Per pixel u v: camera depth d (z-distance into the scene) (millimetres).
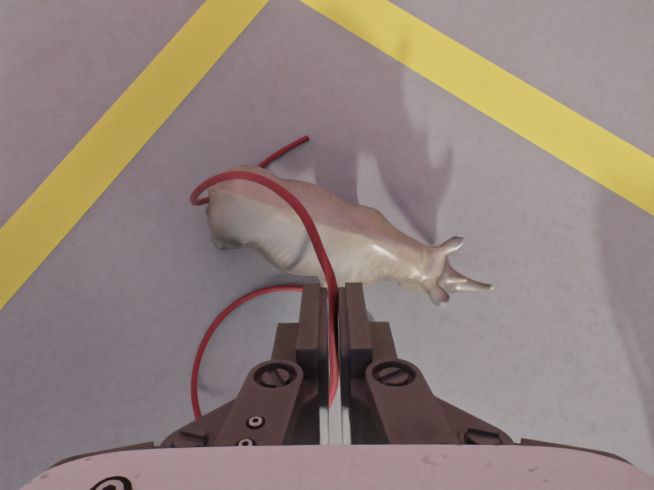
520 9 287
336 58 279
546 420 237
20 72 276
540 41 283
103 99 273
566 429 236
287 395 100
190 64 278
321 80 276
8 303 248
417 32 283
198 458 75
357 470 70
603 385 241
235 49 280
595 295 250
